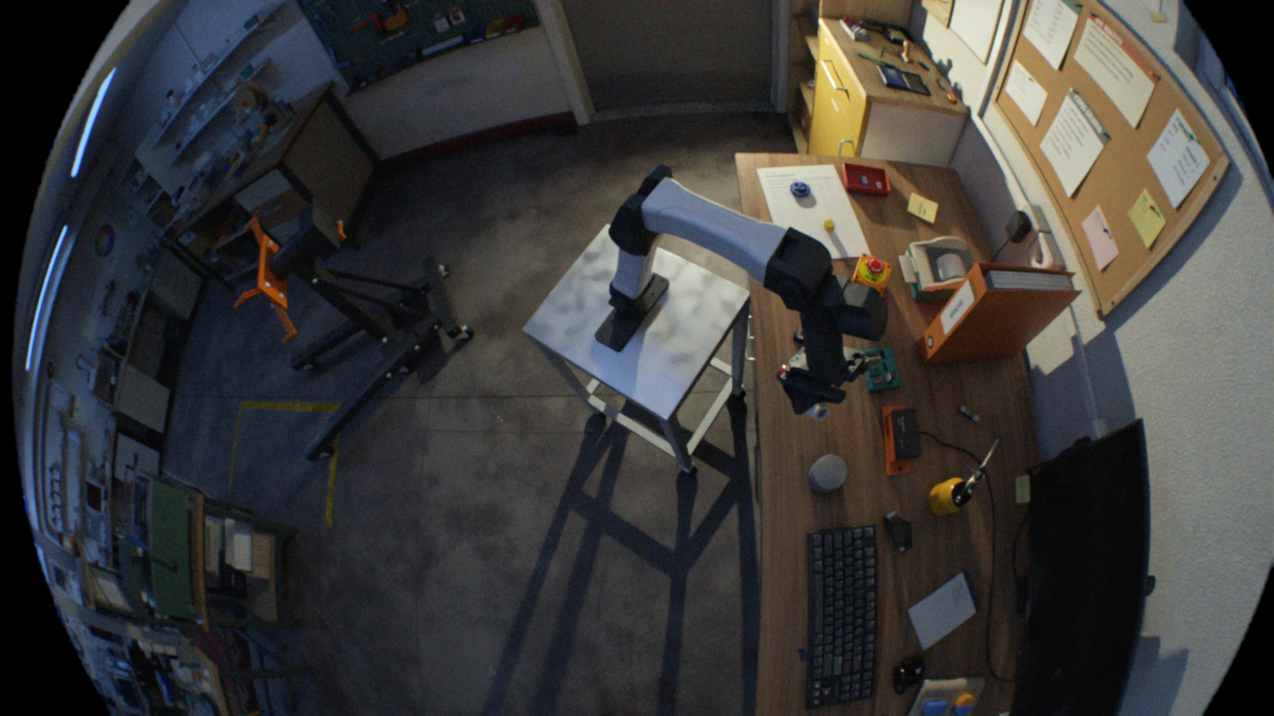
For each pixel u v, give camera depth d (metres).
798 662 0.713
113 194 1.225
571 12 1.706
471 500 1.663
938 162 1.138
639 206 0.591
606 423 1.708
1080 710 0.267
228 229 1.960
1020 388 0.825
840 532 0.778
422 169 2.424
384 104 1.974
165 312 2.282
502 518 1.625
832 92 1.261
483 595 1.524
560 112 2.243
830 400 0.629
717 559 1.488
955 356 0.840
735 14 1.711
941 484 0.758
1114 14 0.191
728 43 1.893
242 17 0.922
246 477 1.848
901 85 0.951
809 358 0.644
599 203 2.084
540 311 1.089
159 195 1.514
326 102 1.732
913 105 0.953
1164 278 0.341
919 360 0.887
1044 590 0.500
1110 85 0.318
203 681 0.674
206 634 1.464
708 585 1.460
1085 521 0.435
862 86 0.973
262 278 1.101
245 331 2.261
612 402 1.733
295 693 1.353
